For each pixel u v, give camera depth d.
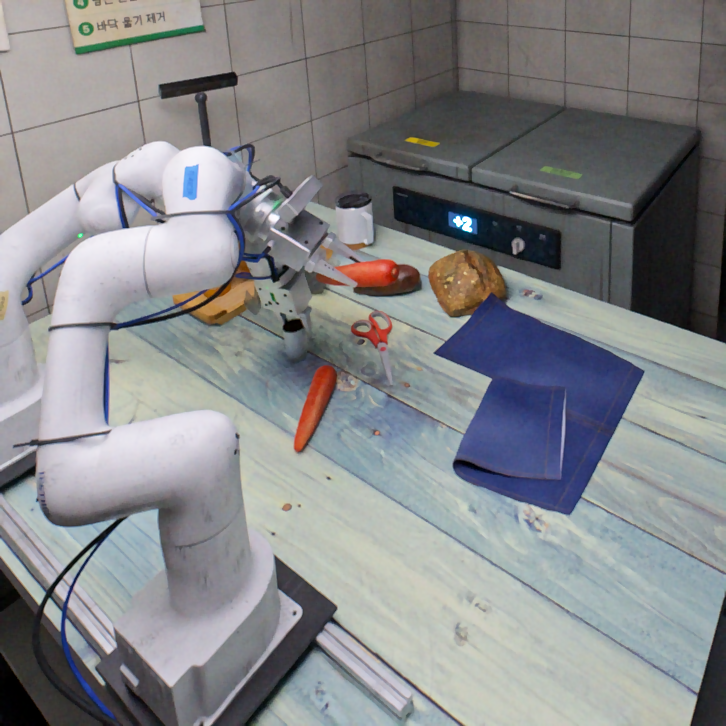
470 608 0.732
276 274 1.008
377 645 0.696
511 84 2.453
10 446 0.900
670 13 2.069
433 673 0.670
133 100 1.444
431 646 0.695
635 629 0.709
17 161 1.256
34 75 1.266
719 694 1.115
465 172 1.755
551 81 2.357
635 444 0.956
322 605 0.713
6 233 0.986
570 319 1.254
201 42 1.575
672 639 0.699
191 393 1.069
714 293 2.190
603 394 1.053
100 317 0.650
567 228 1.620
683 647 0.691
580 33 2.254
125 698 0.630
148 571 0.778
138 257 0.664
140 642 0.613
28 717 1.276
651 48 2.127
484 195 1.741
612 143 1.914
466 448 0.922
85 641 0.703
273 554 0.771
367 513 0.850
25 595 0.769
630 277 1.553
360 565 0.782
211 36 1.598
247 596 0.653
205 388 1.080
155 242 0.675
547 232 1.640
